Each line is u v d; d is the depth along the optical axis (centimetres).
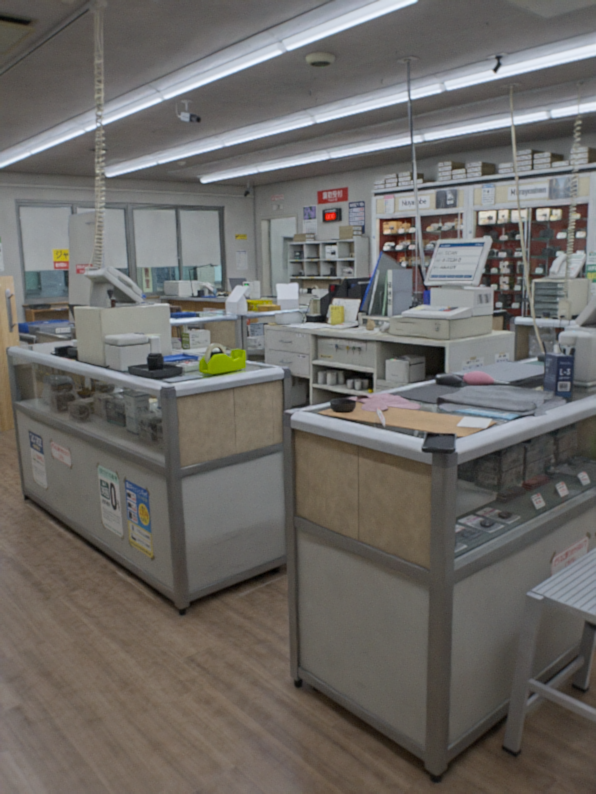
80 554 316.2
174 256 955.1
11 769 178.9
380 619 178.9
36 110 485.1
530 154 623.1
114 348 277.7
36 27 315.7
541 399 196.6
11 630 249.8
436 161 760.2
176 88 413.7
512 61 381.1
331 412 193.0
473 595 170.2
